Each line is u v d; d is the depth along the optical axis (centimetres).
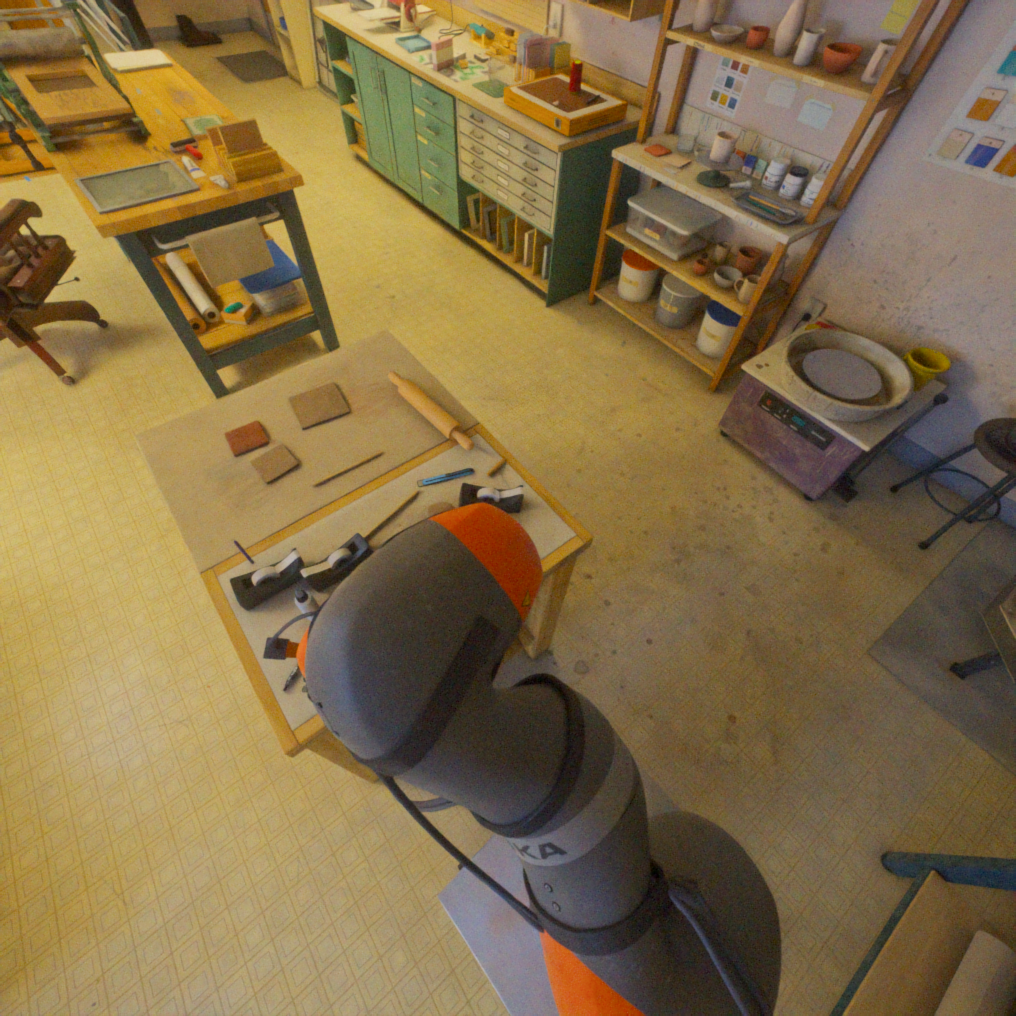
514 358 282.5
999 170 176.5
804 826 159.5
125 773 164.1
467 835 156.1
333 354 157.8
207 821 157.0
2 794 161.1
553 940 43.3
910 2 176.8
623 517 223.8
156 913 145.2
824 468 212.7
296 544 119.2
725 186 223.9
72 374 268.2
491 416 256.8
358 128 400.3
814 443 210.2
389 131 348.9
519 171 268.8
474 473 132.2
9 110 446.1
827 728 175.9
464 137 291.0
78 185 195.4
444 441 138.5
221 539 119.6
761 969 43.8
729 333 257.1
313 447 136.1
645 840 42.4
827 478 214.2
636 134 260.5
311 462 133.2
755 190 222.2
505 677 183.5
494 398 264.2
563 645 190.7
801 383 197.1
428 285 320.9
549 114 241.7
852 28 189.8
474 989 137.1
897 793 165.5
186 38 562.0
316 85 508.0
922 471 220.5
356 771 140.5
